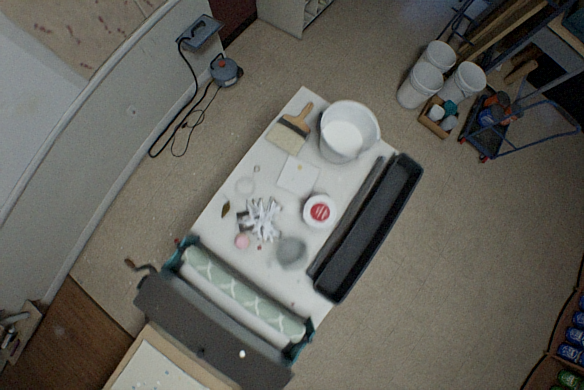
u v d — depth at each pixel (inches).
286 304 35.78
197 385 35.11
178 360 35.85
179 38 54.44
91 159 55.41
